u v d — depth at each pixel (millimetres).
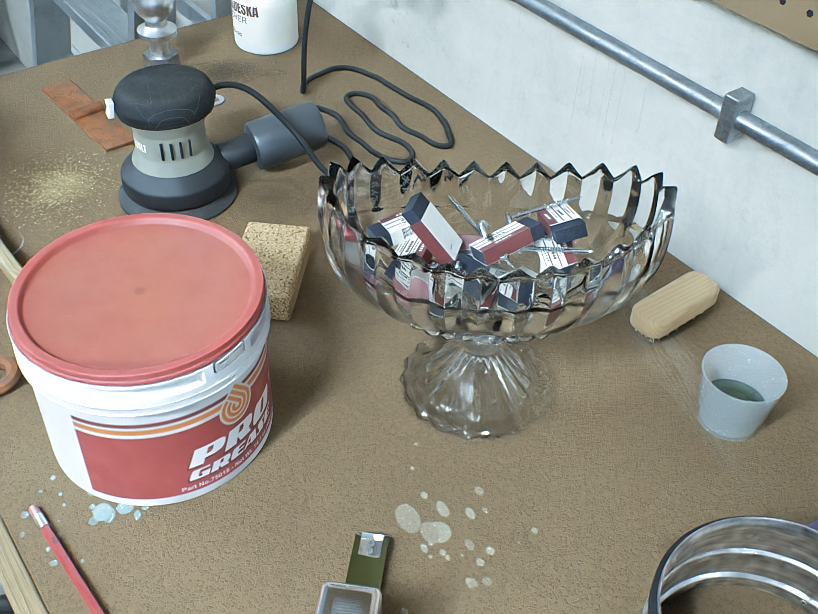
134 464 715
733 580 707
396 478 776
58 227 1001
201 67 1256
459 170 1100
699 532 651
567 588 707
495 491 769
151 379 658
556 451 801
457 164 1108
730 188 907
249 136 1048
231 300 717
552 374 866
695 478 785
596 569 719
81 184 1058
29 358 671
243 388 727
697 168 931
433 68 1229
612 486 776
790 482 785
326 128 1157
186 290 724
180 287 727
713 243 951
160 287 726
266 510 749
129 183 1000
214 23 1348
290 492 763
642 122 968
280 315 901
